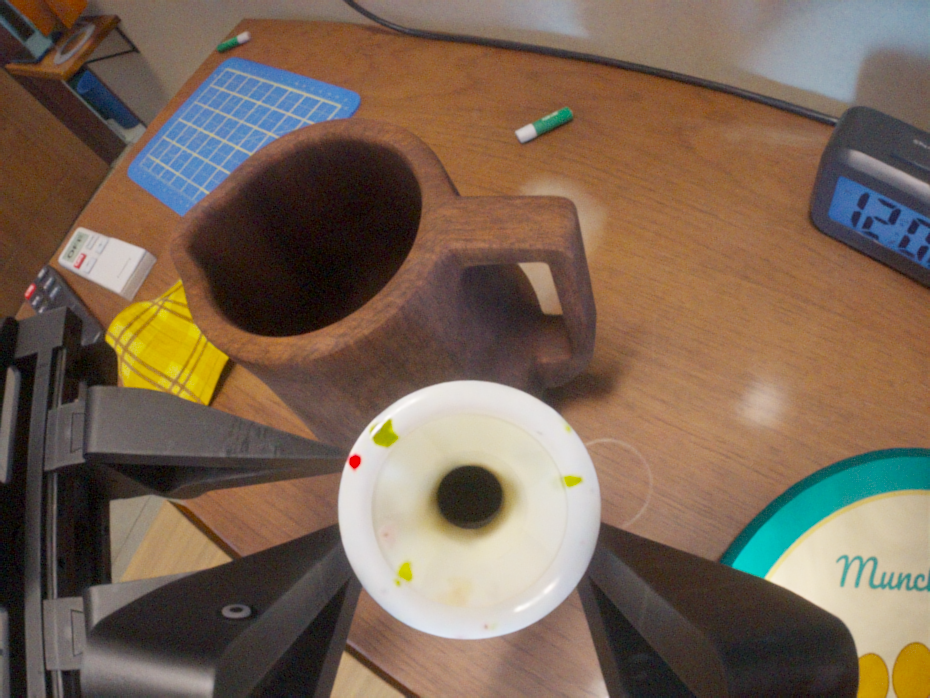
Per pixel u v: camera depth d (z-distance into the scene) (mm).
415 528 121
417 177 213
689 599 82
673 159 385
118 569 1366
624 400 334
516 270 286
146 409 154
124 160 604
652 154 392
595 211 387
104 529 175
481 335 239
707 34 382
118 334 437
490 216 196
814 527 221
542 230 189
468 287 221
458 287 213
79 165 1963
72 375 188
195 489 182
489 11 479
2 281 1854
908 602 196
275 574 95
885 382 290
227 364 434
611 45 445
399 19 548
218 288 226
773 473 293
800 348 313
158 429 153
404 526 119
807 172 351
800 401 302
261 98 552
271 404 407
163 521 637
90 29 841
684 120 395
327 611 116
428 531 123
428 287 198
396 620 324
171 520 634
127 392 154
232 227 244
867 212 291
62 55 831
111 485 172
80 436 155
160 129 596
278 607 84
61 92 1806
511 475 123
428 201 205
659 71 412
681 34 395
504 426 117
